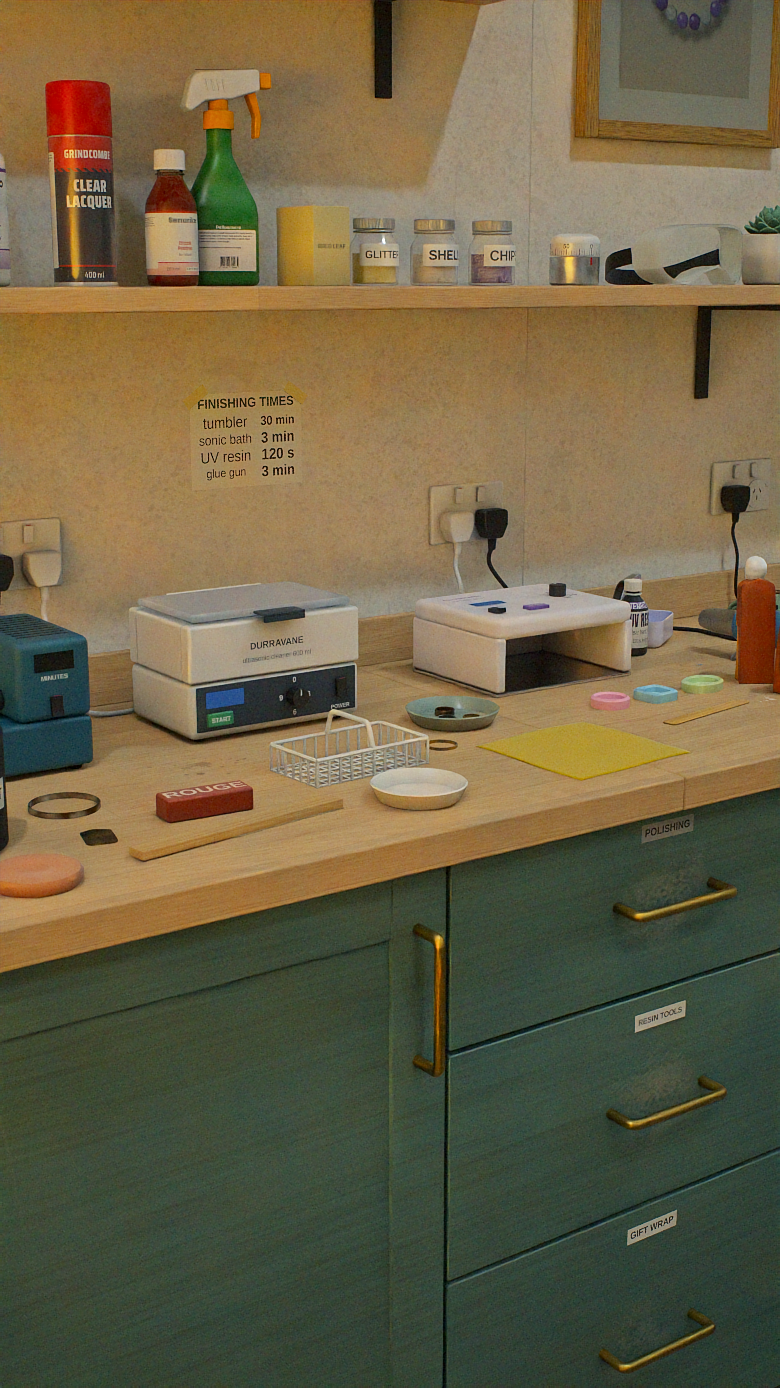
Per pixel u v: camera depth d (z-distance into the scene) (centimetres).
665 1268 180.1
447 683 202.7
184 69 184.7
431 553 216.4
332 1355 156.2
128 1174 139.5
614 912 165.2
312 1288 153.2
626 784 161.8
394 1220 156.6
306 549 205.5
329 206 183.4
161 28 182.3
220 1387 149.4
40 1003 131.2
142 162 184.0
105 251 170.2
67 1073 134.3
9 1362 136.5
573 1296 172.7
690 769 166.7
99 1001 134.2
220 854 142.1
